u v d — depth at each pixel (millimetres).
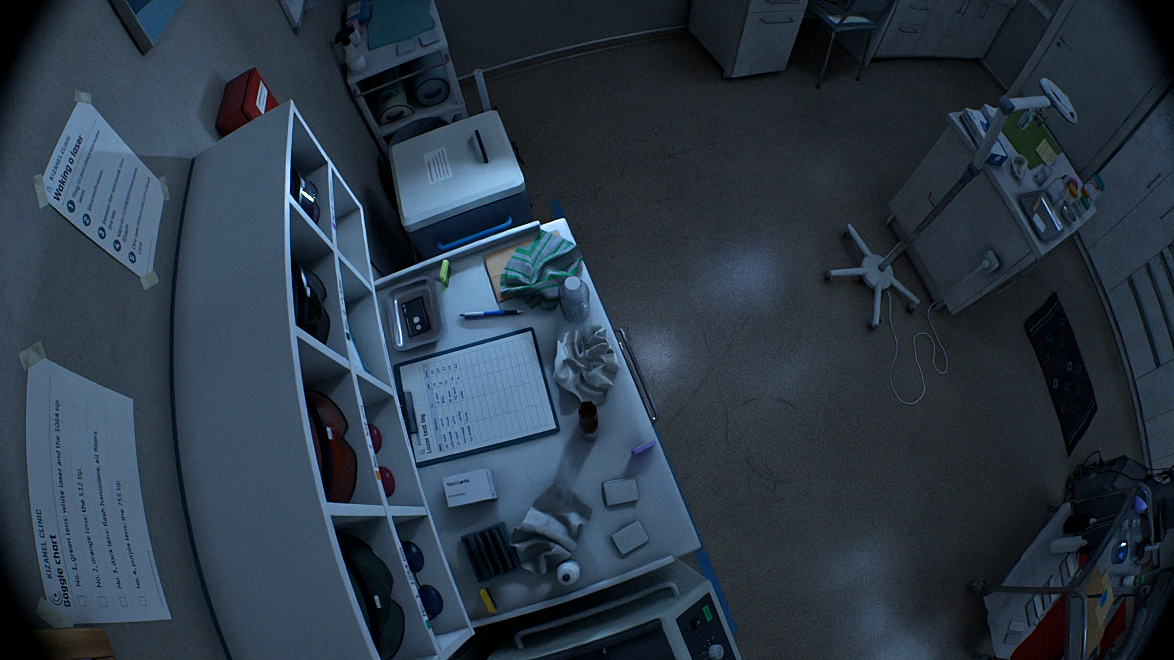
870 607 1516
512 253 1073
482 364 983
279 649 277
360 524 442
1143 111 1151
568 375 939
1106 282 1867
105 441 235
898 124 2426
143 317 338
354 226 724
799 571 1601
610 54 2587
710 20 2330
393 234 1738
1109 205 1650
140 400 305
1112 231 1687
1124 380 1754
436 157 1323
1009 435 1729
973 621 1407
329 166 616
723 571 1620
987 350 1894
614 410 950
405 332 1014
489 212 1349
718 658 768
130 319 315
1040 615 1166
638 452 875
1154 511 800
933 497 1663
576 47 2528
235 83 584
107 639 125
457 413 948
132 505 244
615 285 2038
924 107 2510
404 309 1029
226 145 477
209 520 315
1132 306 1610
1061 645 1181
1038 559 1285
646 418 944
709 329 1962
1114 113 1491
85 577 144
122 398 277
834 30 2101
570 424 942
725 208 2172
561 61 2568
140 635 173
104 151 271
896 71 2639
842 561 1602
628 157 2284
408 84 1892
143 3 274
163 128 399
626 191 2209
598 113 2398
